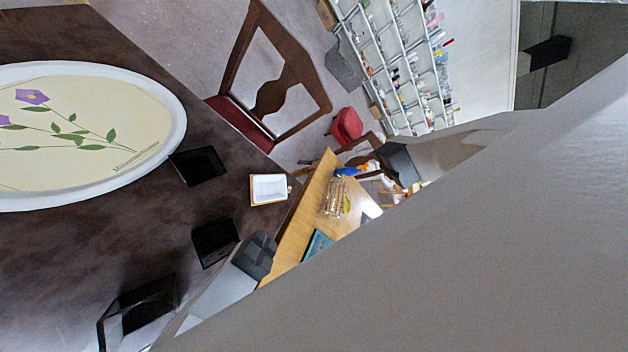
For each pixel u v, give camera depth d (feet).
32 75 0.686
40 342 0.597
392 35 8.813
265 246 0.241
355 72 8.022
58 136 0.718
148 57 1.054
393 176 0.193
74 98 0.773
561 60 7.959
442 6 7.247
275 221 1.555
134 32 2.594
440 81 9.709
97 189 0.763
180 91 1.163
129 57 0.981
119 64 0.940
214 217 1.172
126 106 0.914
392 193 12.043
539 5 8.534
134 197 0.888
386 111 11.954
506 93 8.898
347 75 8.182
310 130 5.799
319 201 2.073
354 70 7.967
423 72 9.674
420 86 9.775
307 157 5.369
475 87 9.258
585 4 6.191
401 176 0.179
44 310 0.619
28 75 0.677
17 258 0.599
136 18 2.646
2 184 0.593
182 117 1.098
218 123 1.328
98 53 0.880
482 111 10.120
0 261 0.571
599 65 6.369
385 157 0.174
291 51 1.567
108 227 0.796
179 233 1.005
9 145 0.619
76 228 0.723
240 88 3.950
